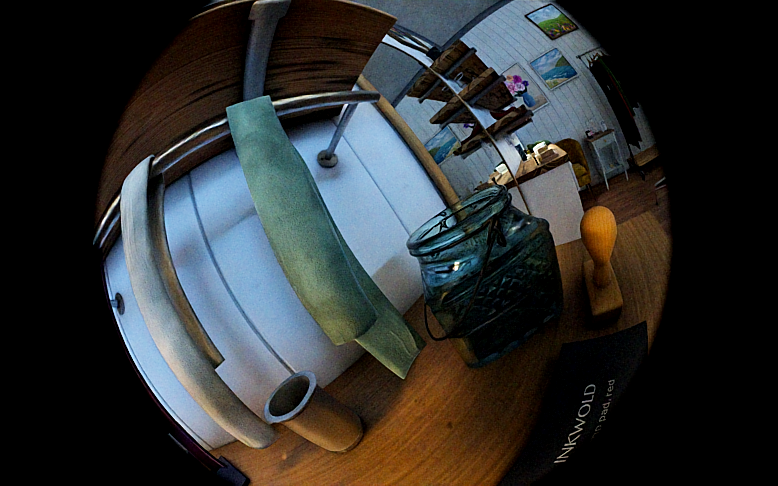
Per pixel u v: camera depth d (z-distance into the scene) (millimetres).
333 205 261
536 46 682
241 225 188
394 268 286
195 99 75
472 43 1271
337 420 86
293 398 107
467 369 113
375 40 153
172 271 60
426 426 79
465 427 64
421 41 1101
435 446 59
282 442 85
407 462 52
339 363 205
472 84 664
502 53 1119
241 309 166
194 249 145
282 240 88
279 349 174
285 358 173
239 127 84
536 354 80
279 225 88
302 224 93
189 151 70
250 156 86
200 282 141
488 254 82
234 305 161
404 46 766
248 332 160
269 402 85
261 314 176
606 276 53
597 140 716
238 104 83
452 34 1273
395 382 143
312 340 198
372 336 119
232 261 172
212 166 173
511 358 94
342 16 91
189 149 69
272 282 194
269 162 90
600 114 575
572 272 107
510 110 652
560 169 572
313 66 157
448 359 137
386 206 309
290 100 114
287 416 66
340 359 207
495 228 79
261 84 119
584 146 1045
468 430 60
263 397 137
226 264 167
